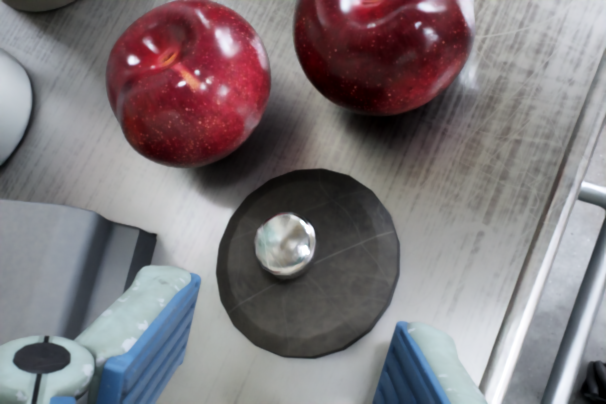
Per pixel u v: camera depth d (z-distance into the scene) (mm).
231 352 201
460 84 208
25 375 84
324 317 187
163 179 233
